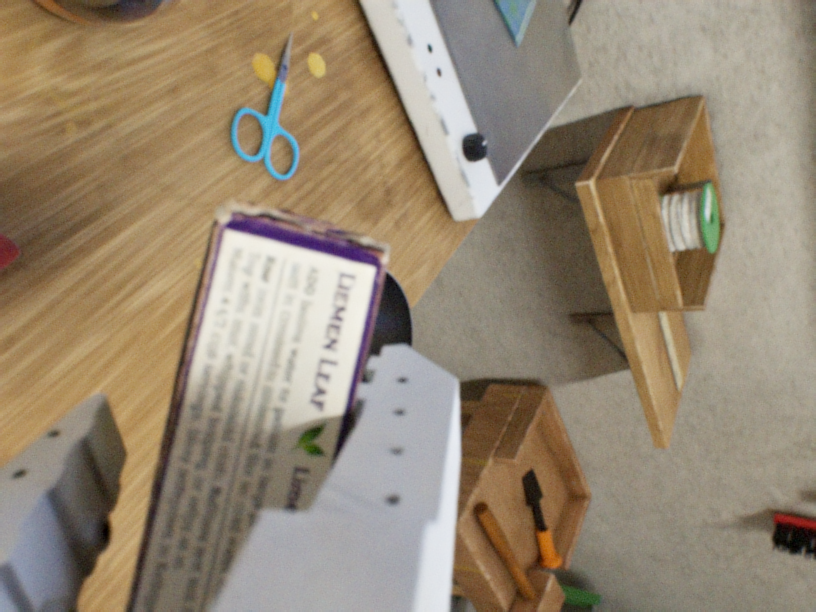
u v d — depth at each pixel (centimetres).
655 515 133.0
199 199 36.7
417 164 54.4
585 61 78.9
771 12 66.3
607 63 77.8
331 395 9.4
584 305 104.9
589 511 144.1
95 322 31.6
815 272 82.2
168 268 35.0
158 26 34.9
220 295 9.0
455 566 109.9
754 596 134.7
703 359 100.2
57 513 8.6
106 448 10.3
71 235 30.8
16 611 7.4
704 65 72.7
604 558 154.4
